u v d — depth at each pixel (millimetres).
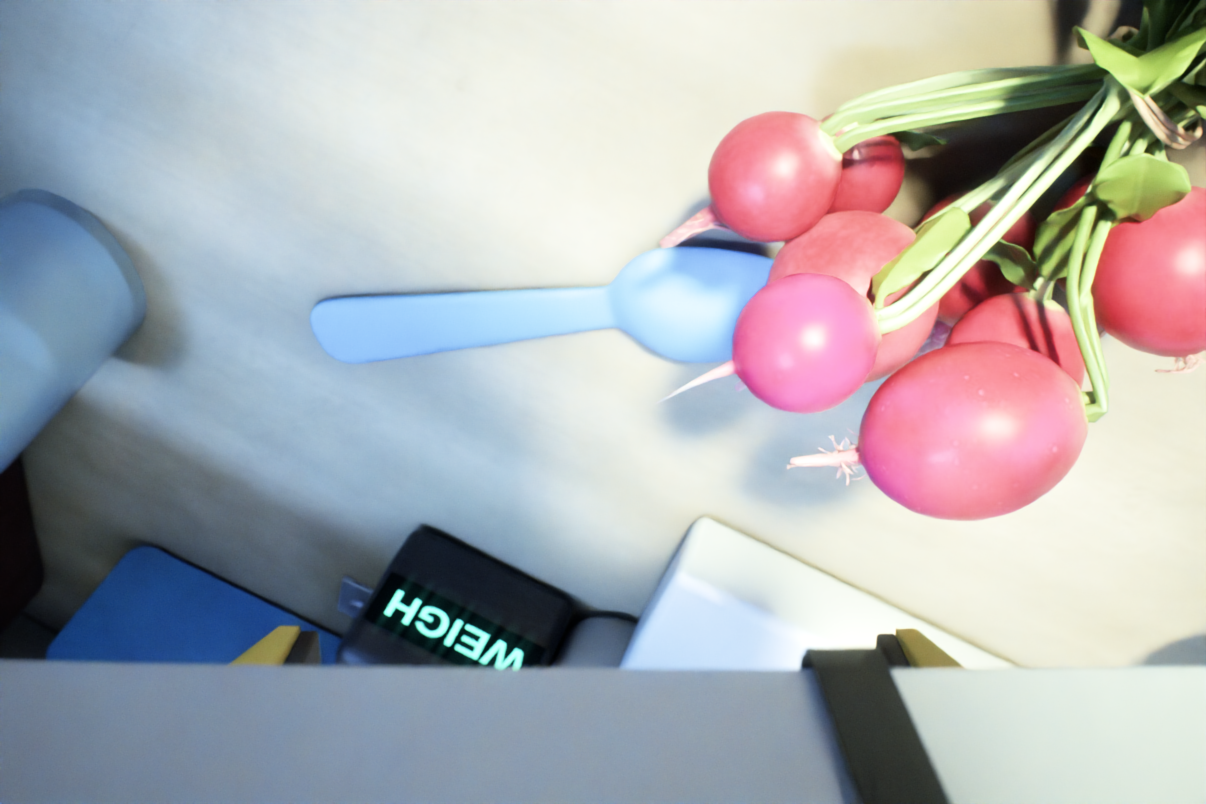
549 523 373
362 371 358
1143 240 184
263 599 481
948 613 331
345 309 333
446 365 341
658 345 292
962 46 223
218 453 420
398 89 281
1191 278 180
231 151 316
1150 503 278
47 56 318
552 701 59
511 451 356
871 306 191
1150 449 268
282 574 461
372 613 369
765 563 333
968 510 182
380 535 415
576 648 383
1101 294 191
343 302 333
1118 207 180
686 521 347
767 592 327
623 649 379
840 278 206
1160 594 296
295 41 283
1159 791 51
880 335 192
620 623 386
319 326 341
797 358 185
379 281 328
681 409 317
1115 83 185
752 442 315
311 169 309
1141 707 57
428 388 351
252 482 424
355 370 359
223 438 412
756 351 189
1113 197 178
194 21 291
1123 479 277
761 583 328
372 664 360
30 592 540
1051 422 175
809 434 306
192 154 323
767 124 203
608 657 376
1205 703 57
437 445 368
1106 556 295
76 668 62
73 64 316
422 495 389
